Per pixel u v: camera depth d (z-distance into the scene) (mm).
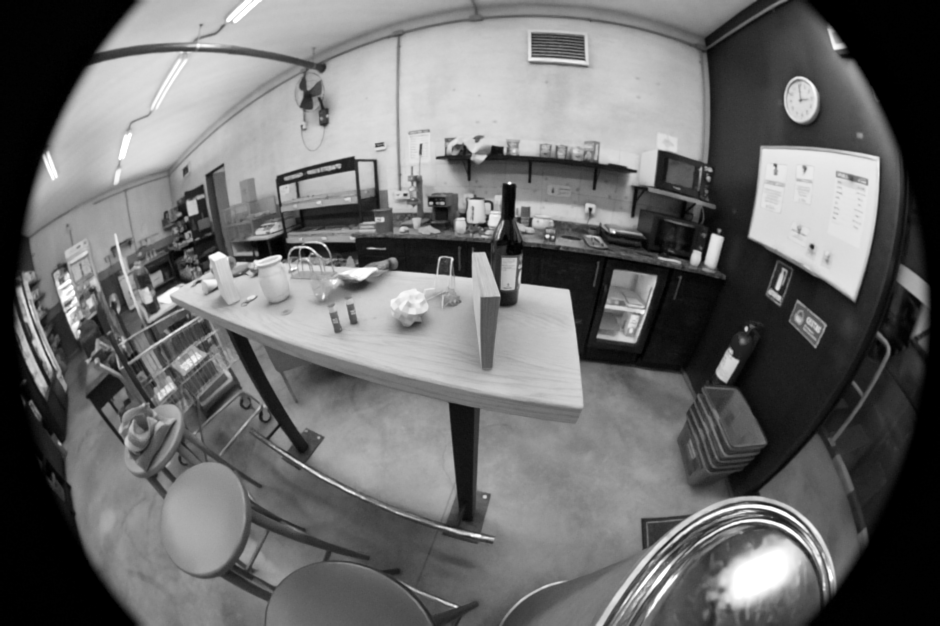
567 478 1126
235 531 281
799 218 558
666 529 764
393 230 1896
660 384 1658
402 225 2057
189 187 2992
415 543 848
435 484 1119
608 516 910
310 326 428
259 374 916
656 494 951
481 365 340
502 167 1905
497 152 1707
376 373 346
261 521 381
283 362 1335
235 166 2502
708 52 831
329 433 1330
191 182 2913
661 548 208
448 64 1551
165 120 1202
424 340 399
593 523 893
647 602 146
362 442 1305
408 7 1157
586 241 1597
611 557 728
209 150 2467
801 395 523
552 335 412
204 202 2969
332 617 203
